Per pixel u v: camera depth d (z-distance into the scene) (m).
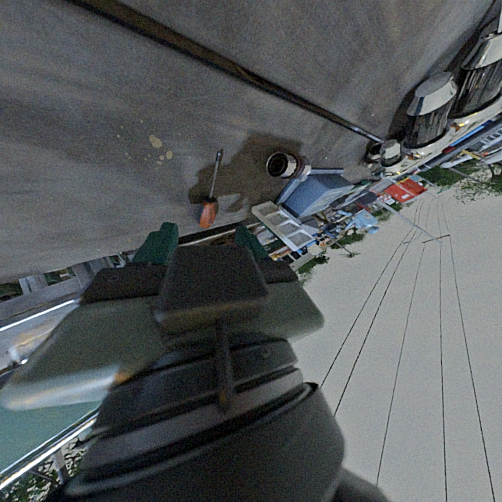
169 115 0.099
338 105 0.170
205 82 0.094
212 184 0.166
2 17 0.051
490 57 0.177
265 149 0.174
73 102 0.075
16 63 0.059
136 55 0.072
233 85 0.103
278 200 0.324
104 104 0.081
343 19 0.101
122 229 0.172
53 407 0.250
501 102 0.228
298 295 0.069
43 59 0.061
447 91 0.193
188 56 0.082
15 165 0.084
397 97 0.215
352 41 0.116
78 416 0.251
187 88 0.092
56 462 0.683
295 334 0.055
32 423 0.238
